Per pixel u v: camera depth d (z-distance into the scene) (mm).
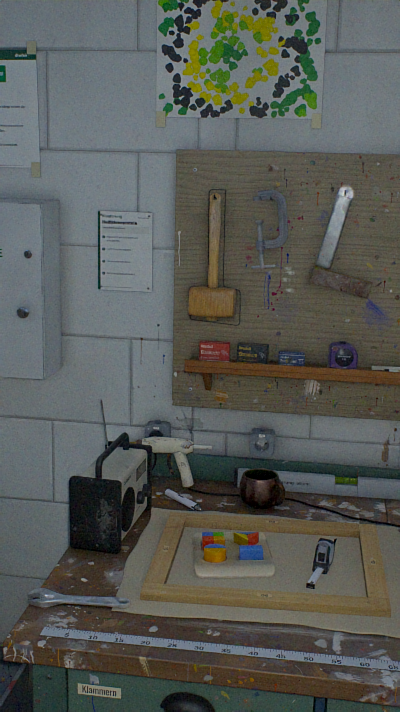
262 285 2237
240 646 1591
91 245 2324
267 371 2182
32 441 2479
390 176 2125
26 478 2509
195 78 2178
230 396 2318
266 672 1519
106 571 1863
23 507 2532
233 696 1598
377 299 2198
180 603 1737
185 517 2099
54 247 2286
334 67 2122
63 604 1724
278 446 2366
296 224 2188
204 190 2205
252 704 1596
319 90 2137
